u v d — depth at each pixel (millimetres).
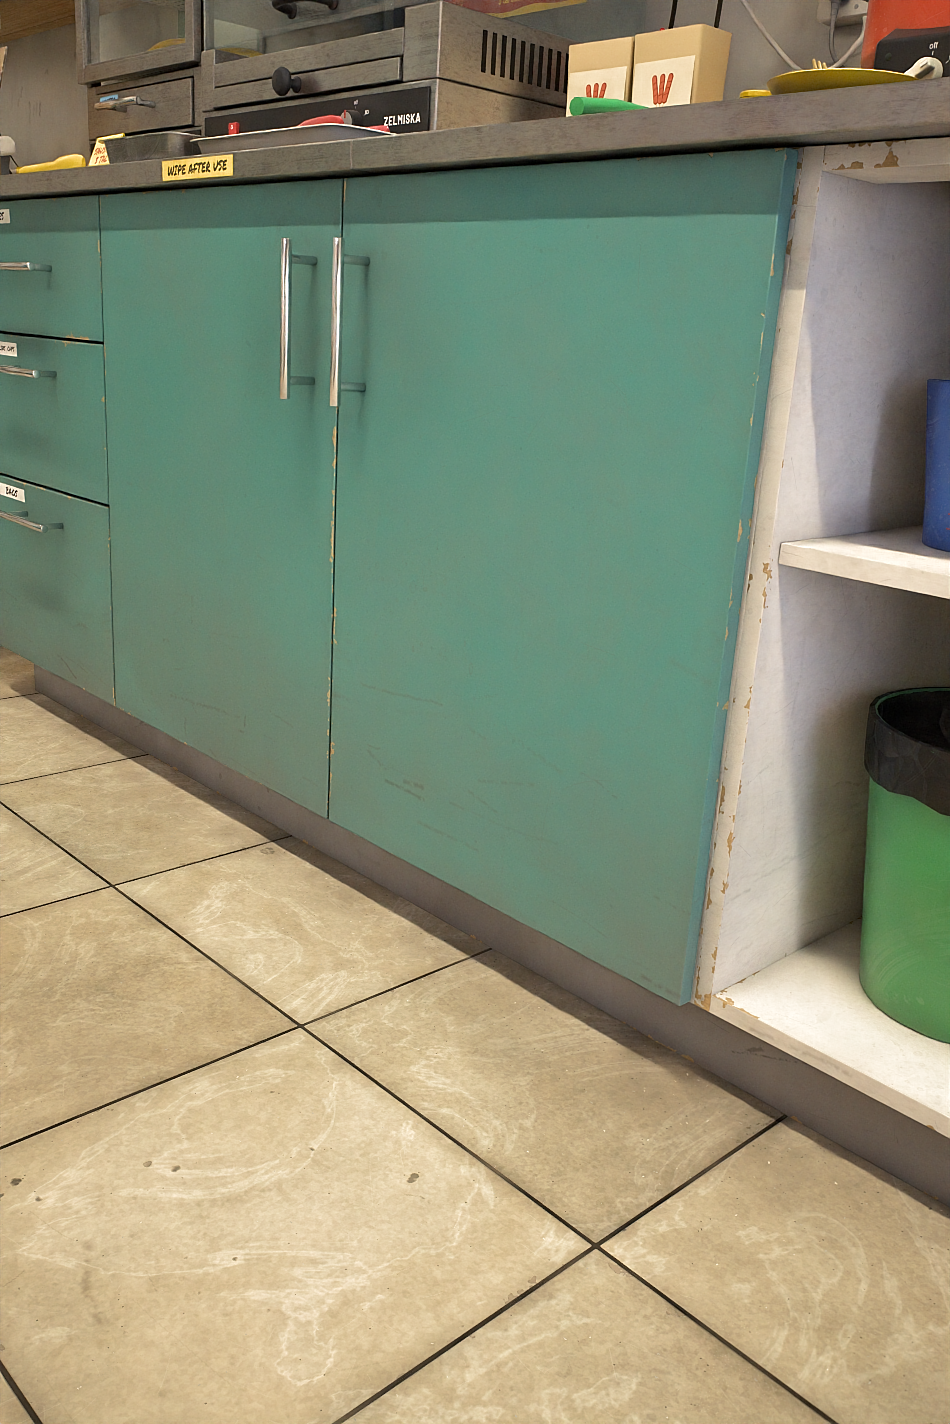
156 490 1681
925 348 1090
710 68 1357
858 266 984
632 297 1039
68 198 1725
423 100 1432
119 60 1907
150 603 1748
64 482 1883
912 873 1050
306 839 1662
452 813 1330
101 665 1896
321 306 1349
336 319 1268
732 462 993
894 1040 1075
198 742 1713
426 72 1424
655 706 1096
